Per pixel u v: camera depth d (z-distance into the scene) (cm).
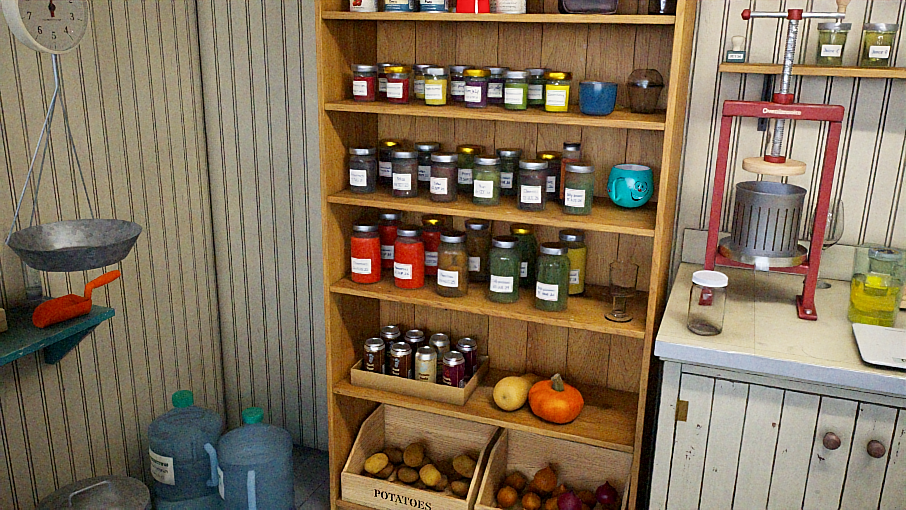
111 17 223.4
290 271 271.5
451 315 250.6
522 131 225.9
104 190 228.6
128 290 242.7
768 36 198.1
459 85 218.0
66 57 210.4
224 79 260.3
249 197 269.4
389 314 259.0
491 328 246.6
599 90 186.0
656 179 215.7
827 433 159.5
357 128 230.0
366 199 213.5
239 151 266.3
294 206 263.7
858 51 191.9
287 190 263.0
